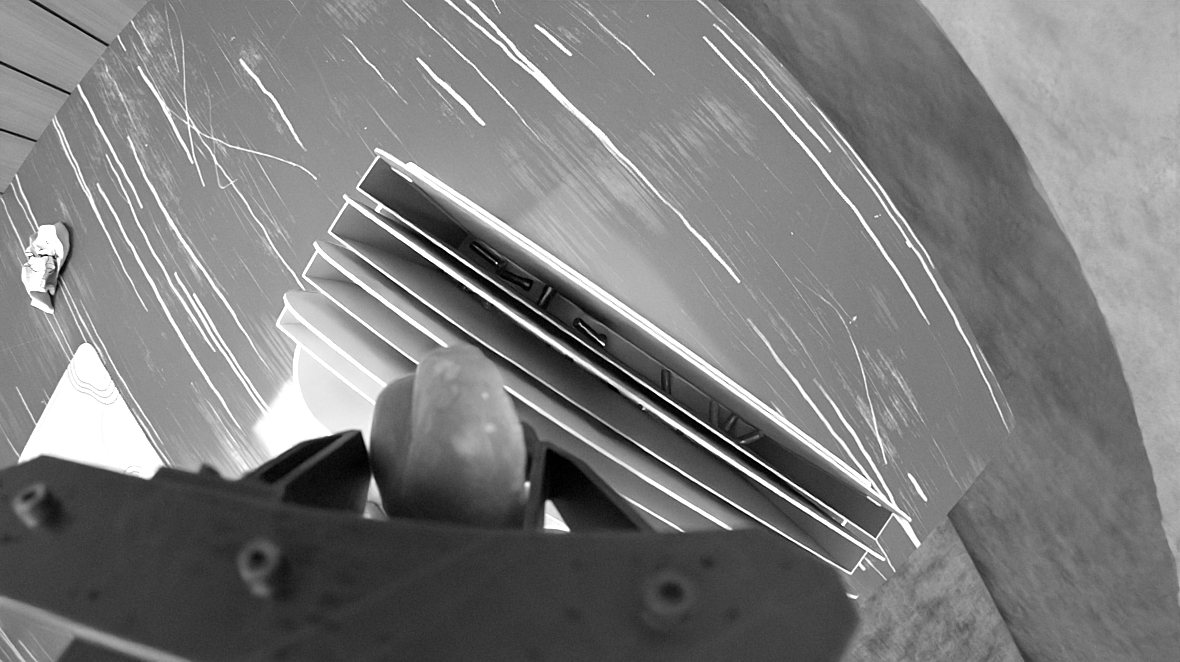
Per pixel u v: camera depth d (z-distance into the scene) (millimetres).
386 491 100
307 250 392
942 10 393
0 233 355
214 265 385
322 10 379
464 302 292
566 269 241
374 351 197
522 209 403
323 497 87
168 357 385
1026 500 892
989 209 547
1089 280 443
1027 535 970
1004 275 599
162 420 387
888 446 435
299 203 390
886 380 432
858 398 430
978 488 1106
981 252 618
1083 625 896
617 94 404
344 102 388
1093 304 456
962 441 443
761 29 687
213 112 376
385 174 206
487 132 398
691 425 244
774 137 414
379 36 386
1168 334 361
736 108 411
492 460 85
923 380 435
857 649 1449
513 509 85
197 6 366
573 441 249
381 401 110
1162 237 315
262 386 395
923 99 522
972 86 435
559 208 405
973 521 1260
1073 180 387
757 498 298
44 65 355
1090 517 677
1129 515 562
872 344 429
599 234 408
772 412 251
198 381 389
